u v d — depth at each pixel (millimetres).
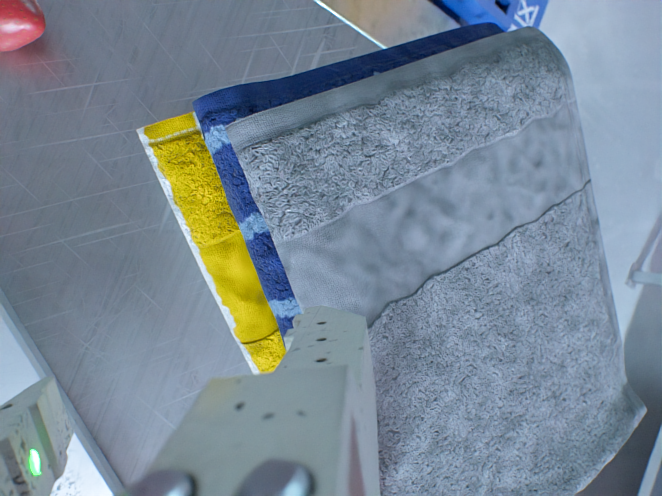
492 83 183
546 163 201
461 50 182
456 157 180
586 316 226
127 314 178
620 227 1585
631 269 1634
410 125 168
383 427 172
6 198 156
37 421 85
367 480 60
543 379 218
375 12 971
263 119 140
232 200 162
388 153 166
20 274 161
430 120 172
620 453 1750
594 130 1467
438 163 176
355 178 159
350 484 56
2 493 71
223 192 170
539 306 211
